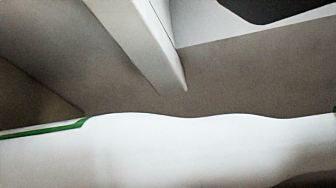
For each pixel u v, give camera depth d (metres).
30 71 0.307
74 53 0.282
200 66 0.308
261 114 0.426
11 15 0.235
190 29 0.283
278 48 0.285
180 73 0.273
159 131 0.175
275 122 0.184
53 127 0.193
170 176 0.165
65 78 0.321
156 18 0.232
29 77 0.309
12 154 0.186
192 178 0.166
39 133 0.192
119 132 0.173
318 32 0.266
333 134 0.169
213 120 0.184
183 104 0.387
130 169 0.164
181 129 0.177
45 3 0.225
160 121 0.183
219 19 0.278
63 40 0.264
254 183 0.172
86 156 0.170
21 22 0.242
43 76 0.316
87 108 0.389
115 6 0.187
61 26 0.248
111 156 0.167
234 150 0.171
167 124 0.180
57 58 0.288
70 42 0.267
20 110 0.286
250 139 0.175
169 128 0.177
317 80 0.343
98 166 0.166
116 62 0.297
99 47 0.275
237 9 0.127
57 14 0.235
